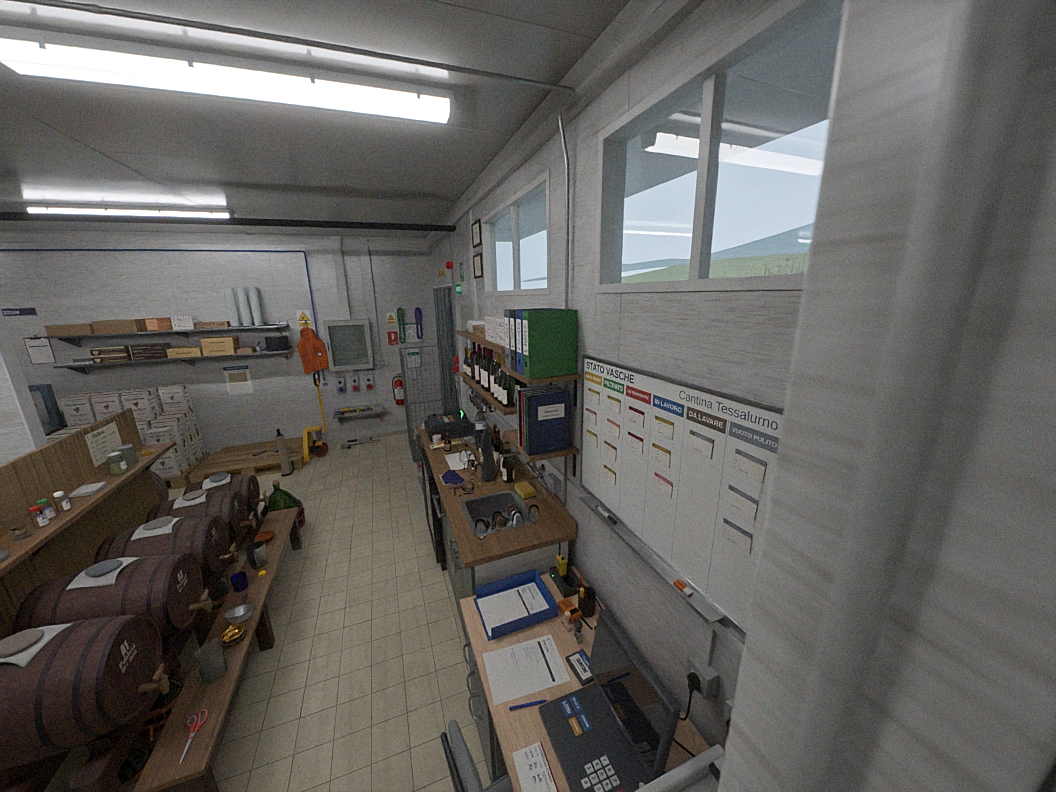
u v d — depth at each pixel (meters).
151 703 1.623
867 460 0.129
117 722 1.349
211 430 5.168
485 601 1.769
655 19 1.053
